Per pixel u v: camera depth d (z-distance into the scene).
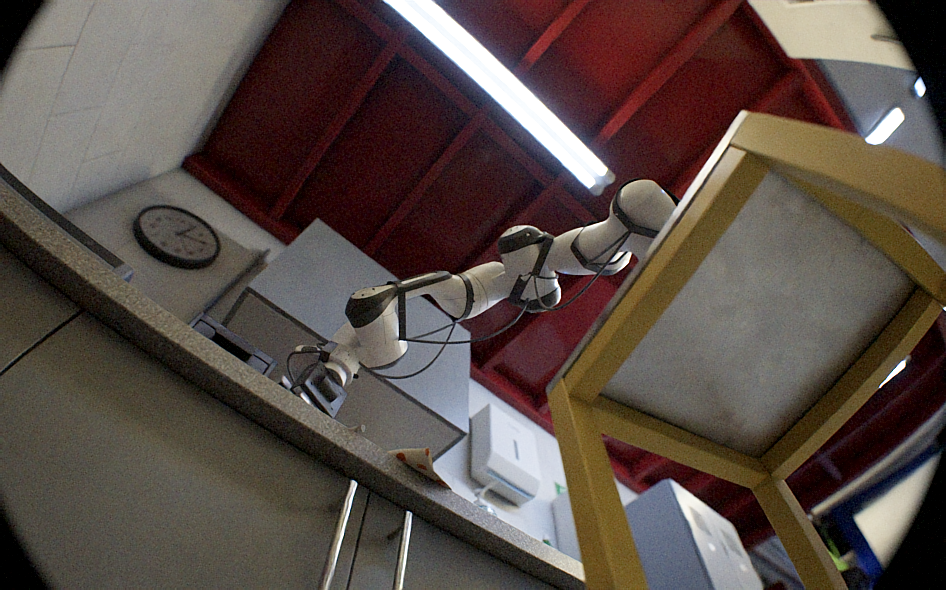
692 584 1.525
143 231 1.373
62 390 0.426
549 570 0.722
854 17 1.023
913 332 0.471
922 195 0.210
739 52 1.642
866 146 0.261
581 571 0.756
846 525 4.328
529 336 2.296
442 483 0.682
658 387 0.561
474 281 1.041
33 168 0.964
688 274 0.449
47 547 0.318
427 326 1.696
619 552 0.352
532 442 1.974
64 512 0.352
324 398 0.830
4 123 0.761
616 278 2.126
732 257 0.475
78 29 0.800
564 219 2.000
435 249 2.089
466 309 1.026
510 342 2.186
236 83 1.749
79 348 0.471
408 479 0.643
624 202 0.775
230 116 1.835
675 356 0.538
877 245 0.430
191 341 0.549
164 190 1.644
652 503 1.901
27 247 0.475
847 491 5.536
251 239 1.827
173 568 0.390
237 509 0.480
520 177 1.920
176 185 1.717
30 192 0.721
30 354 0.422
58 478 0.368
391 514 0.626
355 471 0.621
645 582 0.335
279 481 0.543
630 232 0.772
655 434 0.552
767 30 1.538
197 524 0.437
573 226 2.013
